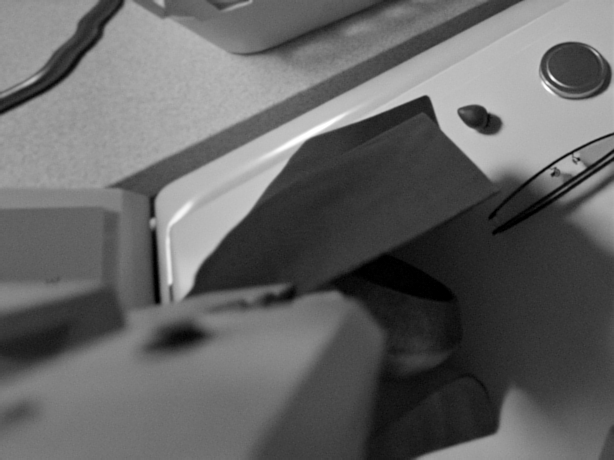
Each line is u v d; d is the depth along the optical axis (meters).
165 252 0.229
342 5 0.372
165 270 0.222
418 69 0.338
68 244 0.194
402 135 0.161
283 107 0.318
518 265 0.210
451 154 0.146
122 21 0.376
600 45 0.336
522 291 0.201
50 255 0.185
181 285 0.200
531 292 0.201
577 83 0.291
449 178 0.130
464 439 0.161
